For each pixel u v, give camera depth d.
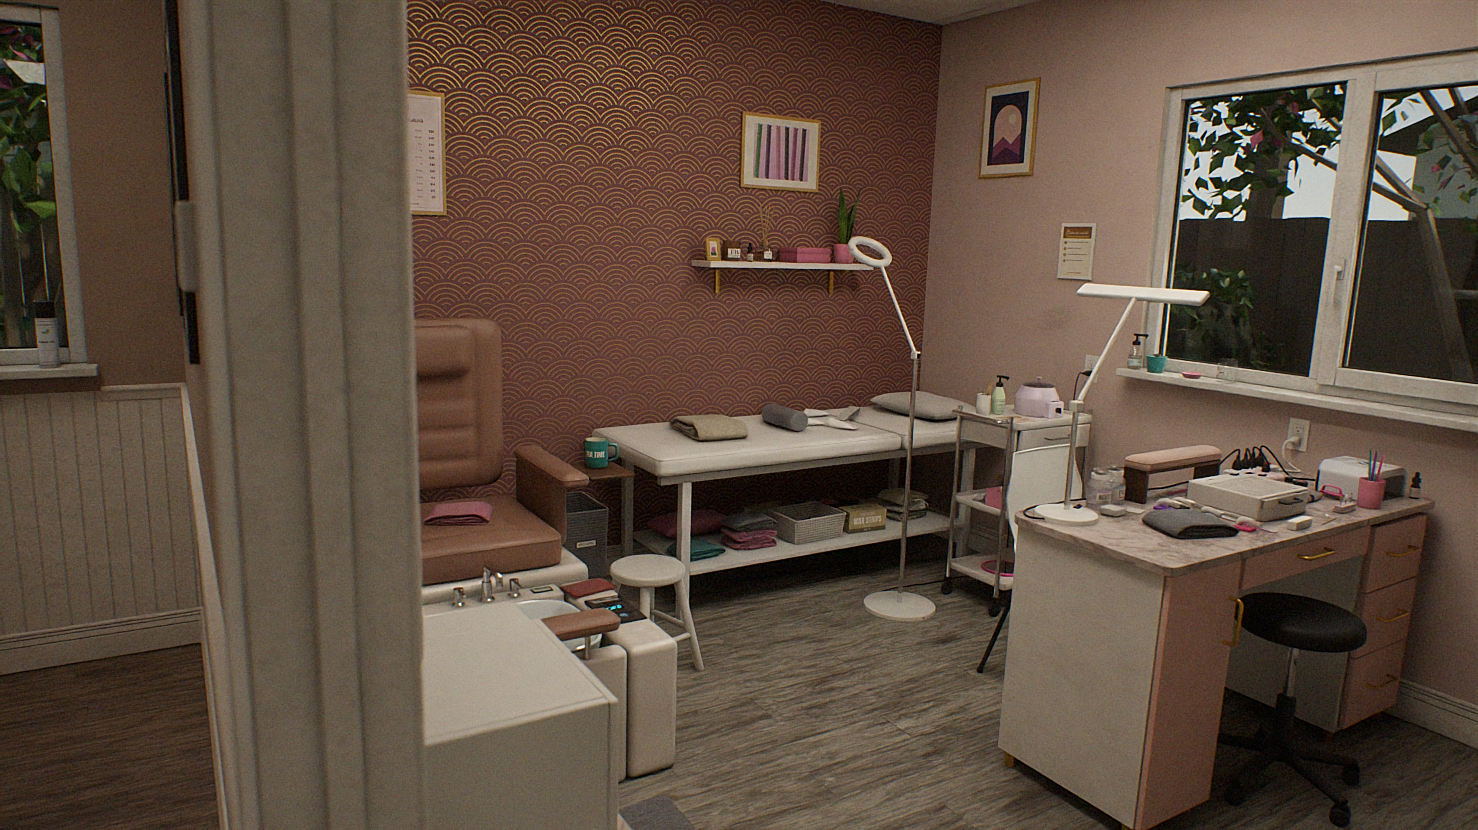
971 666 3.393
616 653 2.512
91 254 3.015
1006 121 4.351
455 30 3.486
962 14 4.439
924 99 4.697
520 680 1.309
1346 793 2.634
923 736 2.892
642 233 4.020
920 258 4.857
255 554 0.703
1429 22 2.883
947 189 4.727
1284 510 2.665
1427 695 3.010
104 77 2.954
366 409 0.727
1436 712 2.980
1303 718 2.951
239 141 0.652
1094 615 2.424
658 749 2.627
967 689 3.213
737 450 3.649
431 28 3.441
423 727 0.801
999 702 3.126
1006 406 4.138
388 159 0.705
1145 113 3.752
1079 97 4.016
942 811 2.505
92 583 3.169
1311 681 2.923
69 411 3.054
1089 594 2.433
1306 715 2.943
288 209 0.676
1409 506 2.838
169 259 3.132
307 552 0.722
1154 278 3.805
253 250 0.668
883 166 4.633
